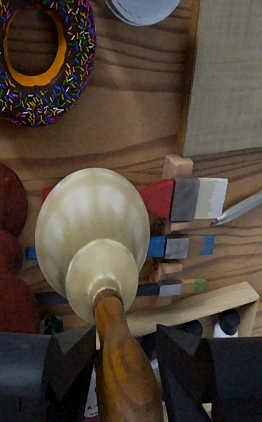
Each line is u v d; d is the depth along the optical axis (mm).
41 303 405
